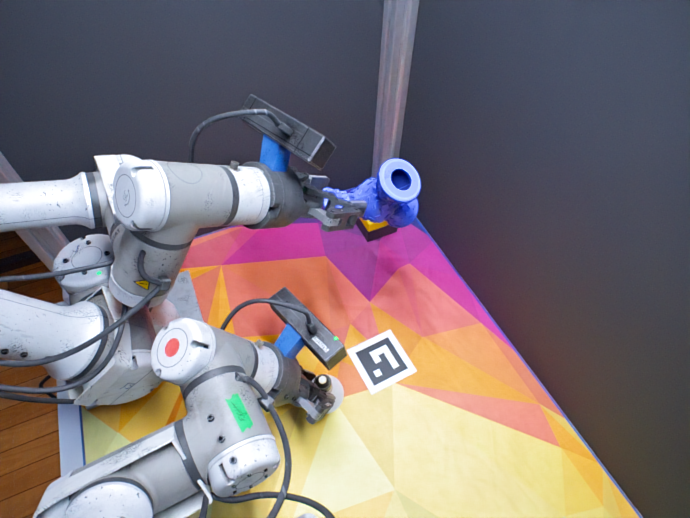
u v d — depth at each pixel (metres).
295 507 0.590
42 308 0.455
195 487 0.373
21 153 0.626
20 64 0.548
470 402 0.678
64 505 0.342
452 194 0.758
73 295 0.569
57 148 0.642
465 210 0.736
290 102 0.747
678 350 0.454
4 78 0.552
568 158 0.503
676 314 0.442
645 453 0.542
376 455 0.631
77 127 0.632
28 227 0.459
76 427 0.657
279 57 0.681
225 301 0.790
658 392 0.494
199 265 0.840
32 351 0.445
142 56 0.599
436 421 0.660
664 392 0.487
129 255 0.422
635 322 0.492
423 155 0.806
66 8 0.526
